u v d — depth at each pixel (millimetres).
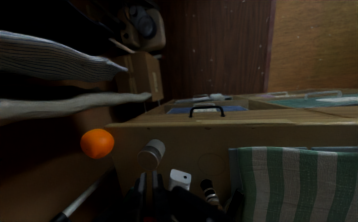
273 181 195
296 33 716
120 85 755
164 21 887
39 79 480
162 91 943
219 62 865
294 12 693
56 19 211
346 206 176
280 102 485
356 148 157
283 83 799
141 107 1145
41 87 408
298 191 189
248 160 195
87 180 659
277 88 815
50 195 496
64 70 250
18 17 180
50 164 501
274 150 180
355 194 168
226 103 601
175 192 97
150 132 244
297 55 742
